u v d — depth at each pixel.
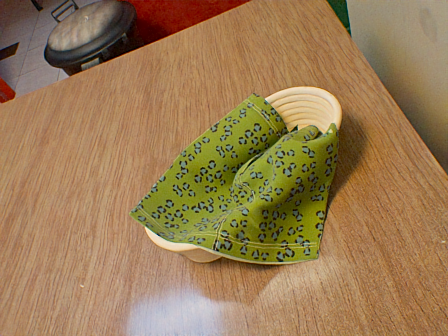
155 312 0.560
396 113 0.632
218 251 0.503
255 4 0.989
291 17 0.899
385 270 0.490
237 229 0.511
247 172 0.575
